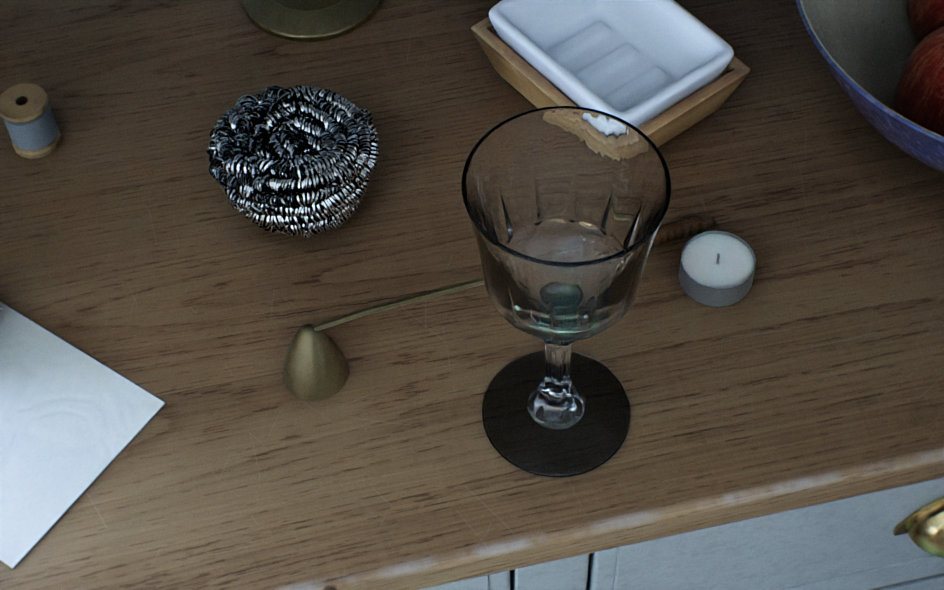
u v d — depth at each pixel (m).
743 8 0.862
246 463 0.683
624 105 0.784
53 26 0.865
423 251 0.757
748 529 0.747
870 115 0.724
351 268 0.751
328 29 0.851
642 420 0.692
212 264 0.755
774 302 0.732
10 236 0.769
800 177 0.782
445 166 0.792
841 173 0.783
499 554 0.657
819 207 0.769
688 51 0.789
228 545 0.657
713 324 0.725
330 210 0.725
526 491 0.671
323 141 0.729
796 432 0.687
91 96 0.830
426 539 0.657
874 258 0.748
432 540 0.657
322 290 0.743
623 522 0.662
